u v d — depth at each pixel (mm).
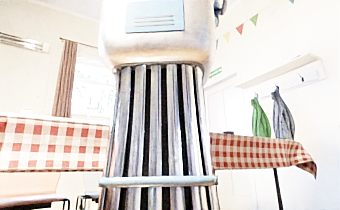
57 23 3586
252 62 3163
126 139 551
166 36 588
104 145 775
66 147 714
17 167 638
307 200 2295
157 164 514
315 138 2306
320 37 2406
